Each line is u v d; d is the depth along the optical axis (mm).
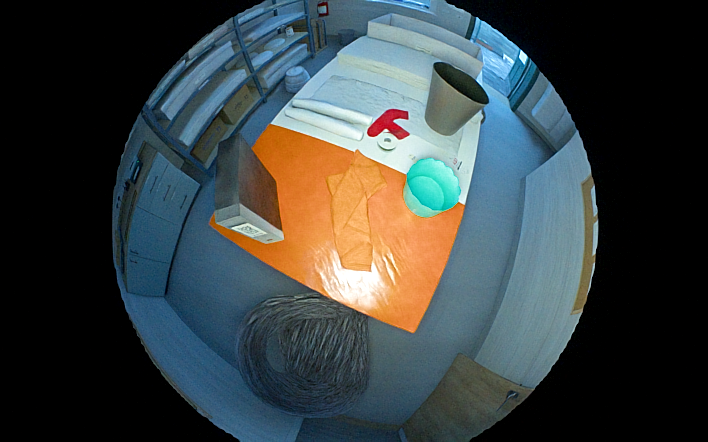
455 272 1619
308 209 779
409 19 940
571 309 488
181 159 1666
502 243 1670
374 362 1466
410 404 1353
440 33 969
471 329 1512
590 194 455
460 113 656
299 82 1857
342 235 752
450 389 1172
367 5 1369
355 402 948
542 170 1373
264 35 1126
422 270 738
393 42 973
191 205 1694
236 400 865
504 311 1357
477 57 969
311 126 857
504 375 837
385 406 1355
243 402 895
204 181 1770
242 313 1528
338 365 1081
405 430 1132
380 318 703
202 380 807
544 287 961
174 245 1520
